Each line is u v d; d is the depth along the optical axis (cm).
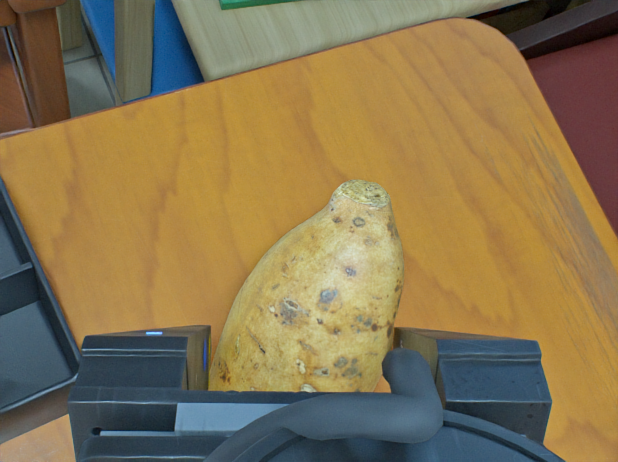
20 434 47.1
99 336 25.2
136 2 91.2
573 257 55.3
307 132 55.5
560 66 96.0
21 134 52.9
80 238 51.4
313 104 56.2
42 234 51.1
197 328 30.8
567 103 94.6
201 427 22.7
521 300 53.9
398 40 58.6
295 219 53.6
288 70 56.7
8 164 52.2
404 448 13.9
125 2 90.7
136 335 25.5
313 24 87.7
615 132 94.3
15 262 50.0
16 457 47.1
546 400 24.1
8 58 81.0
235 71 85.4
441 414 13.3
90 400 23.3
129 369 24.6
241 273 52.0
